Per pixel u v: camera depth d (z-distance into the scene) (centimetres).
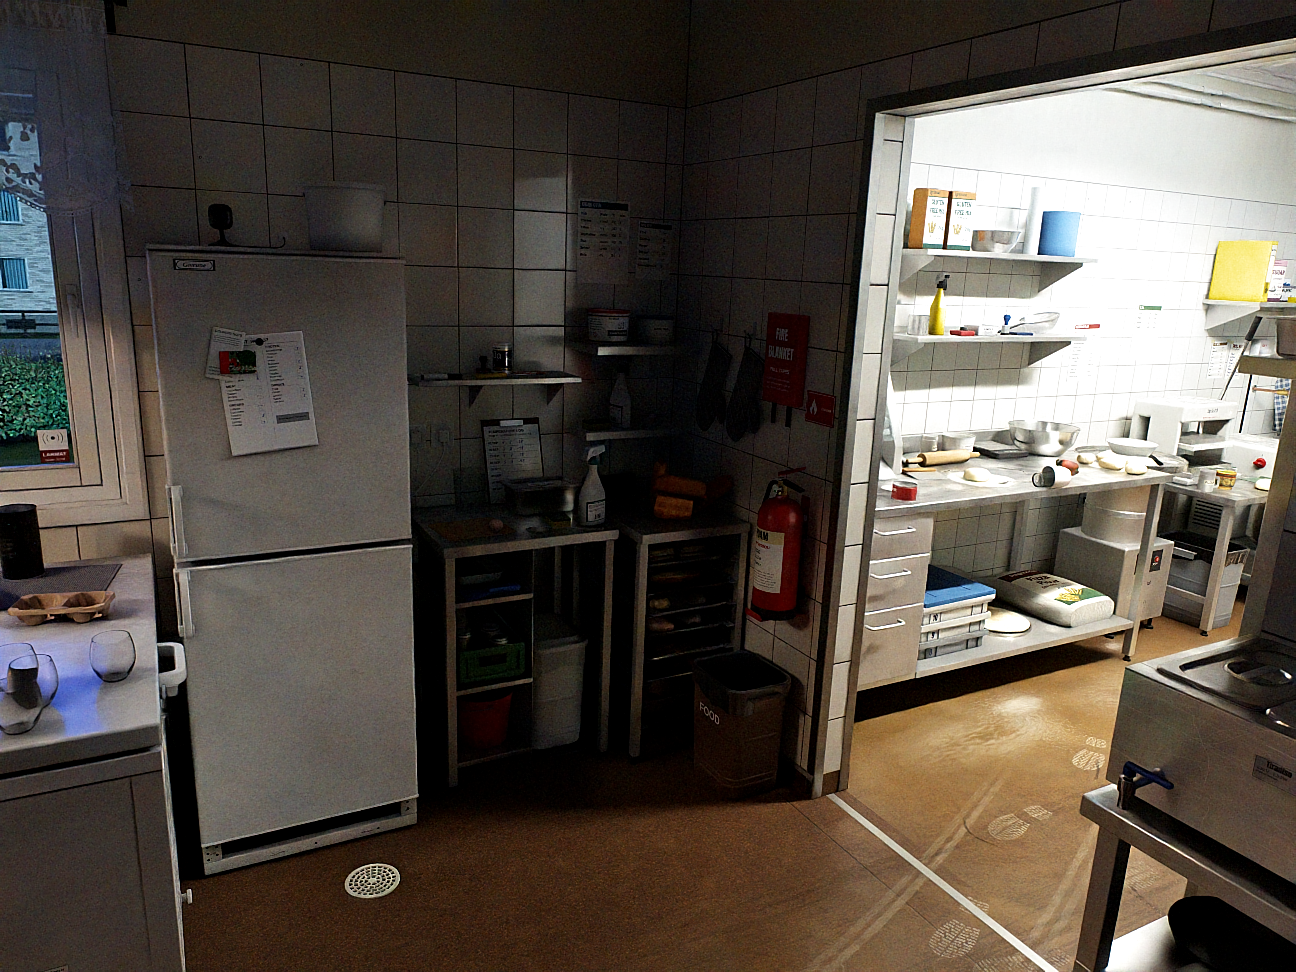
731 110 316.6
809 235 285.4
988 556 480.3
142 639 223.3
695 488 321.7
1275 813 137.0
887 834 290.9
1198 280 508.9
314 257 231.8
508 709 315.2
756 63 302.7
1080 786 322.7
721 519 326.1
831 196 274.9
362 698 265.1
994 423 459.2
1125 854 160.1
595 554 348.7
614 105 329.2
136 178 267.0
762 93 300.5
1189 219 493.2
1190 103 472.8
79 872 184.7
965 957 239.7
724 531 318.9
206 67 268.8
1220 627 477.8
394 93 294.2
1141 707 154.7
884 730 356.8
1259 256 488.3
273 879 259.2
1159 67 190.8
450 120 304.1
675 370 364.9
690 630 328.2
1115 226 467.2
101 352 278.1
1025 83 212.4
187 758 312.2
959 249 396.2
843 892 263.0
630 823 291.4
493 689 326.0
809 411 291.7
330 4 280.3
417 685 337.5
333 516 249.1
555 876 265.0
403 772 276.7
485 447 332.9
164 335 220.2
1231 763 142.1
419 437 320.6
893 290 273.6
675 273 356.5
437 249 311.8
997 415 458.9
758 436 318.3
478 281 320.9
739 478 330.9
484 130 310.0
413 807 283.2
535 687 319.8
